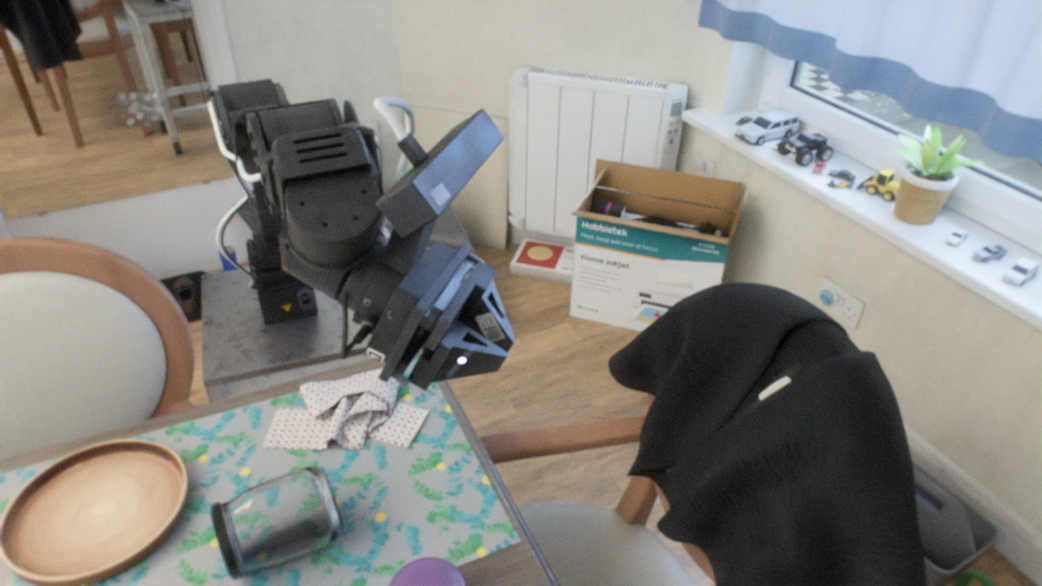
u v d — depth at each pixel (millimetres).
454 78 2472
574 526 1162
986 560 1679
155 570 793
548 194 2504
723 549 968
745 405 925
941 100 1449
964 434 1716
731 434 939
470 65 2428
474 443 955
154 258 2467
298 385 1037
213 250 2550
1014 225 1601
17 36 1859
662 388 1015
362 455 932
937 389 1752
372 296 493
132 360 1080
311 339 1289
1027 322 1430
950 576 1577
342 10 2322
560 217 2542
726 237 2252
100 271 1040
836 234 1911
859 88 1613
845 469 790
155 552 811
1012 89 1306
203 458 922
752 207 2175
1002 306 1468
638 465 1074
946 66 1412
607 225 2169
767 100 2167
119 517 839
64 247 1012
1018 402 1574
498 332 525
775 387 888
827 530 814
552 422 2013
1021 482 1615
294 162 436
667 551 1139
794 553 828
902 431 775
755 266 2231
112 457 911
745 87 2180
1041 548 1596
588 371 2187
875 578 788
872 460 772
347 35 2371
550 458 1907
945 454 1779
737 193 2173
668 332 1036
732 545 951
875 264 1823
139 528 828
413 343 514
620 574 1091
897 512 762
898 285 1777
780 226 2090
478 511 865
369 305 495
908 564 759
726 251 2084
